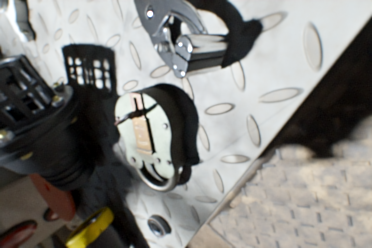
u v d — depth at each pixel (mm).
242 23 116
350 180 864
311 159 922
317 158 906
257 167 1095
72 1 190
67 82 250
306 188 985
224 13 119
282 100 119
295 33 104
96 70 208
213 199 182
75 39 209
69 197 346
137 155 186
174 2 115
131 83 186
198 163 176
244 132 141
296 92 113
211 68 120
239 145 147
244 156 148
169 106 154
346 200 899
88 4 180
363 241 927
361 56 702
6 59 204
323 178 924
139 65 172
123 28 167
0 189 435
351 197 887
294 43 106
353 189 871
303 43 103
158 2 125
